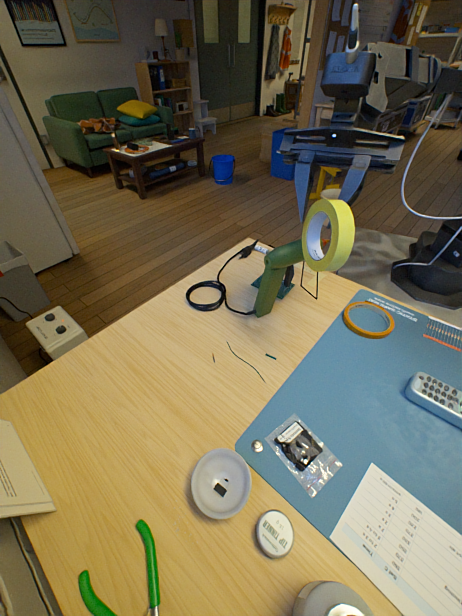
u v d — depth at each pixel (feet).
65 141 10.559
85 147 10.314
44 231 6.025
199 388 1.413
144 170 10.163
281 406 1.330
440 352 1.548
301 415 1.296
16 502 0.932
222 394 1.387
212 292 1.964
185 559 0.942
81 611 0.858
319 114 9.933
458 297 2.219
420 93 1.262
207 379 1.451
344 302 1.868
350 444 1.199
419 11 12.812
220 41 15.766
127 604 0.868
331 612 0.676
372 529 0.987
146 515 1.032
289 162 1.310
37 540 0.984
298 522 1.011
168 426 1.274
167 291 1.979
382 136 1.051
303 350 1.580
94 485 1.106
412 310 1.794
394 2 10.736
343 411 1.307
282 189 10.033
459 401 1.258
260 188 10.133
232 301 1.892
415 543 0.958
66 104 10.752
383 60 1.094
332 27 8.614
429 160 12.255
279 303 1.870
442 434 1.224
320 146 1.163
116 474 1.133
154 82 12.883
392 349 1.568
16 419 1.308
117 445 1.216
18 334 5.091
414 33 13.542
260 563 0.932
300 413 1.303
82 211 8.913
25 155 5.189
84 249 7.220
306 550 0.955
